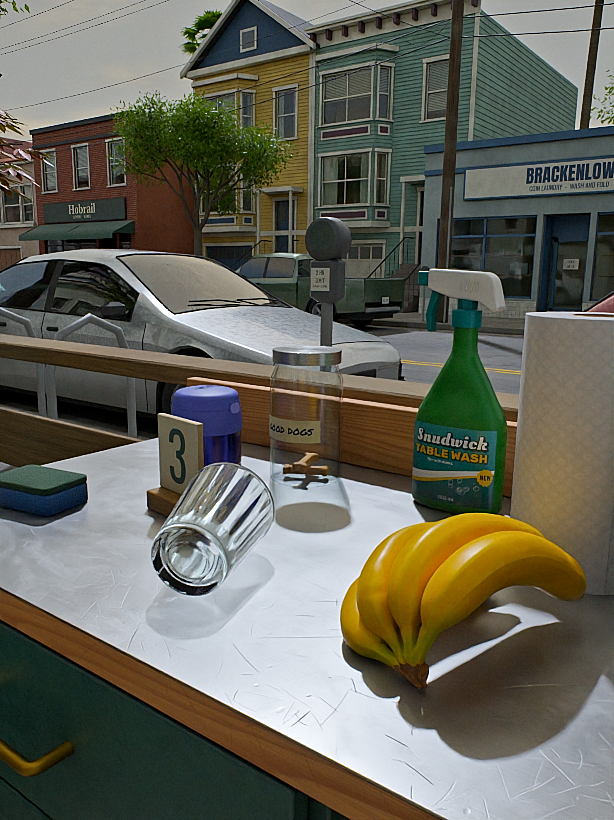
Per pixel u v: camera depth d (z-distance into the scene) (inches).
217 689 17.02
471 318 28.49
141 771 19.19
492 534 18.07
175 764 18.17
